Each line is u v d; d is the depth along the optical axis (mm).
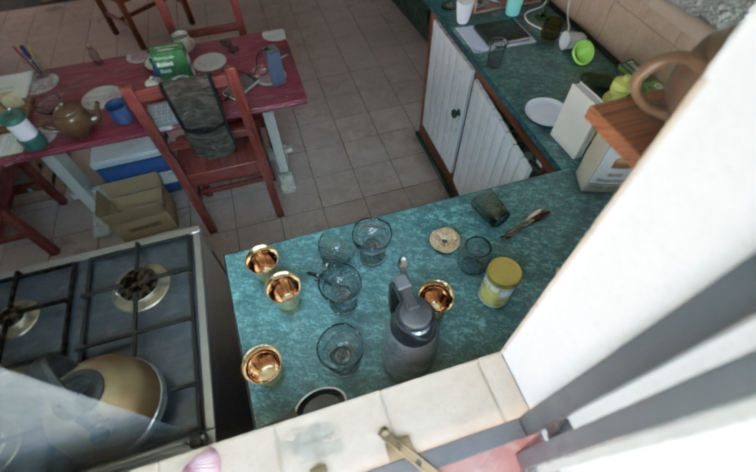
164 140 1779
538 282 1124
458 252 1184
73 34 3605
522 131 1588
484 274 1141
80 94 1899
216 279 1325
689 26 1312
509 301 1093
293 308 1072
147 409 886
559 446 451
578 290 437
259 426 926
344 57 3339
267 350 935
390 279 1136
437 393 652
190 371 1025
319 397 954
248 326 1064
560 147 1423
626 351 351
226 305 1367
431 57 2200
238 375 1284
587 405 444
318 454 604
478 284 1123
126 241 2319
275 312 1085
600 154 1187
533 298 1097
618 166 1201
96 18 3758
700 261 290
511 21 1865
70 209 2467
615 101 554
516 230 1209
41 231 2375
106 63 2040
